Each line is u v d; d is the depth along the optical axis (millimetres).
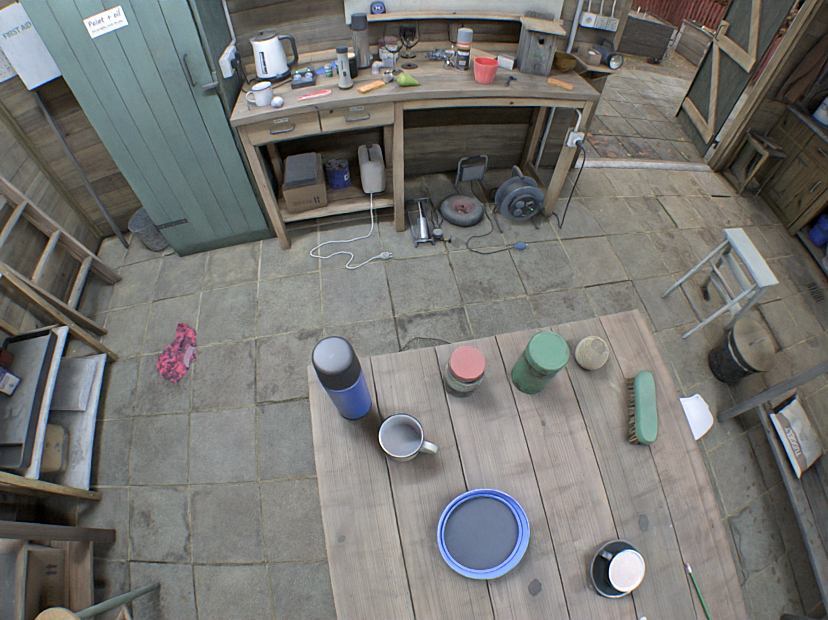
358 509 674
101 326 1789
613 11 1428
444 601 579
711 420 1494
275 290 1907
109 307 1859
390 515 668
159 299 1885
